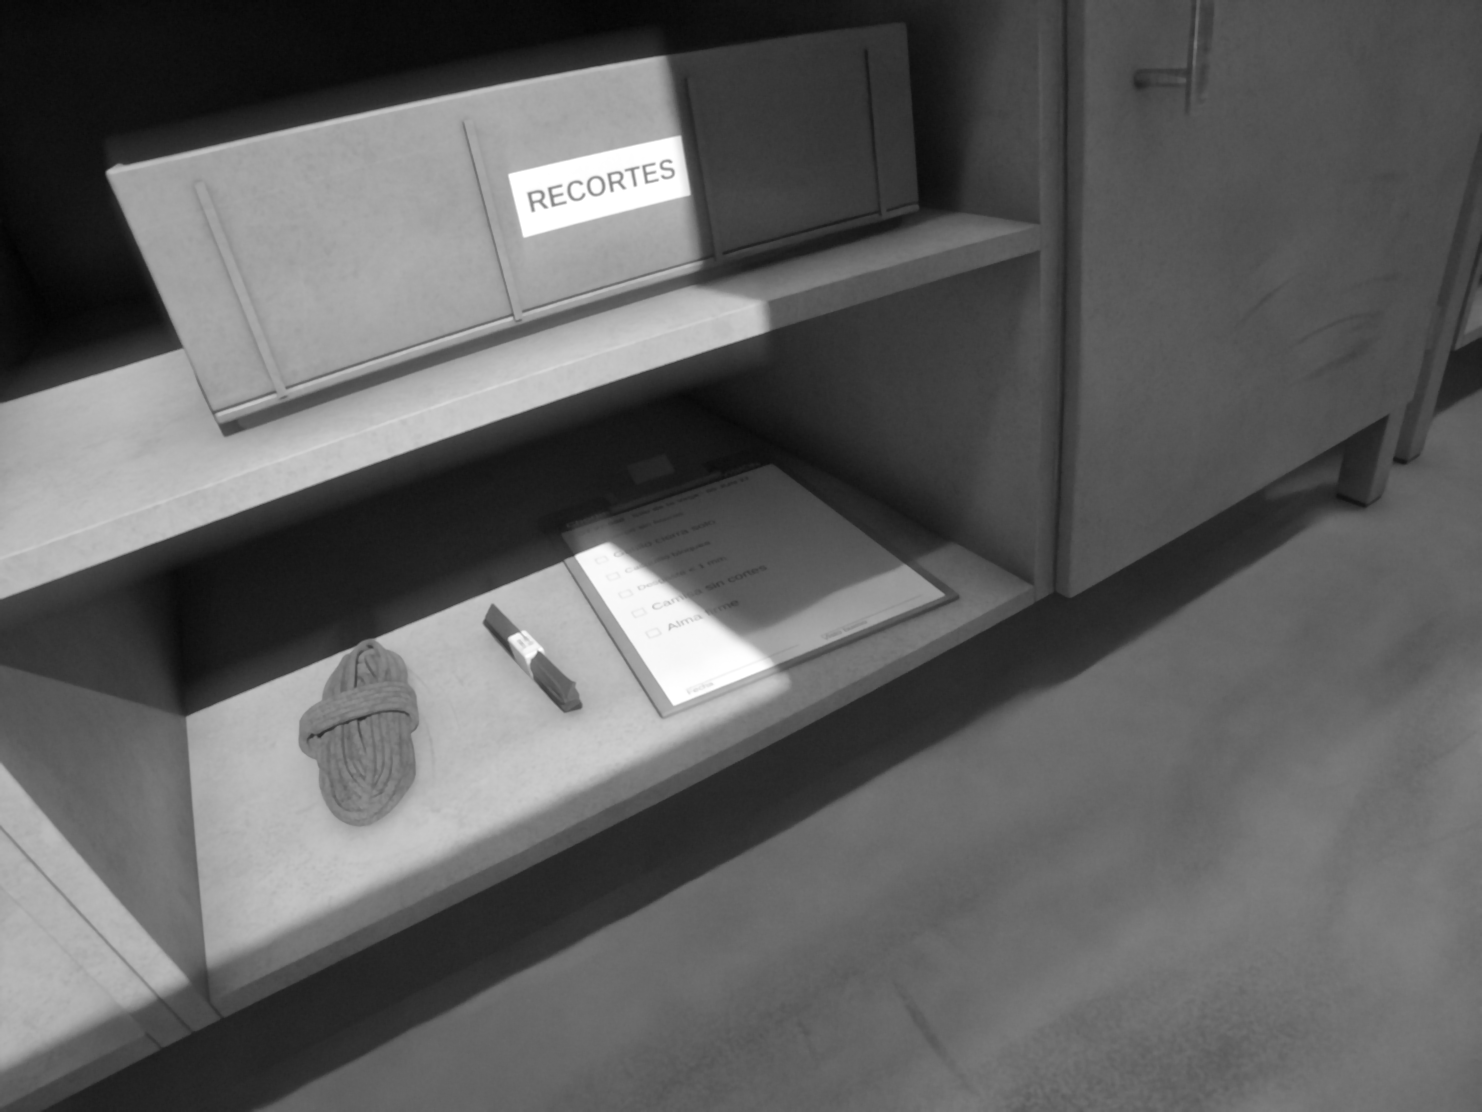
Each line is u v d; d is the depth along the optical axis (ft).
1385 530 2.972
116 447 1.306
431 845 1.676
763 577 2.296
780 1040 1.766
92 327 2.238
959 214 1.824
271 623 2.458
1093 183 1.625
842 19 1.887
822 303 1.492
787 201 1.578
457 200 1.274
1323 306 2.243
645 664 2.059
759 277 1.570
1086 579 2.142
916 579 2.198
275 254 1.168
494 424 3.376
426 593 2.483
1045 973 1.809
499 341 1.428
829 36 1.487
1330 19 1.795
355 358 1.285
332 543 2.833
